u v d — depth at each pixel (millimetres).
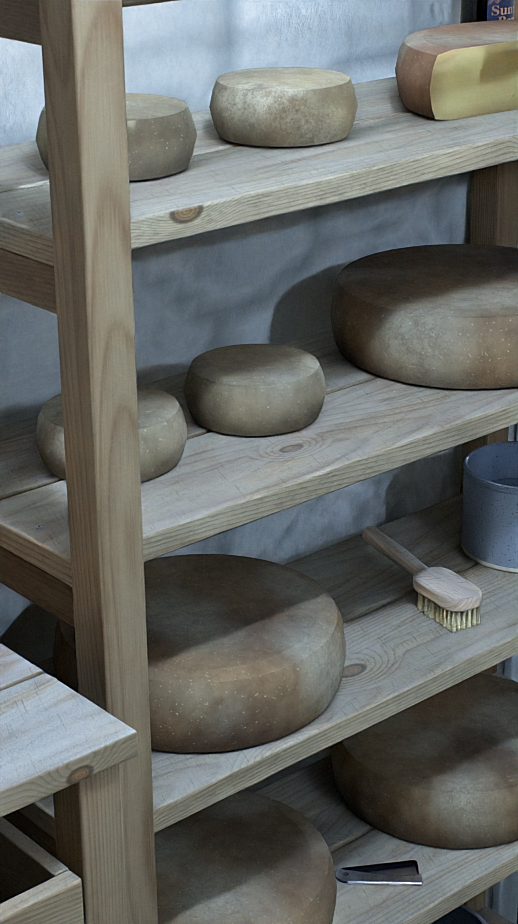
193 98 1856
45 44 1268
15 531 1501
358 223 2069
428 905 1939
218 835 1922
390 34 2013
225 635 1726
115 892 1374
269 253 1996
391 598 1985
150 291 1895
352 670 1829
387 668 1832
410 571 1970
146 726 1487
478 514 2040
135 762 1491
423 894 1957
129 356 1356
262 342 2022
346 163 1554
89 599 1427
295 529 2159
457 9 2075
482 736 2108
